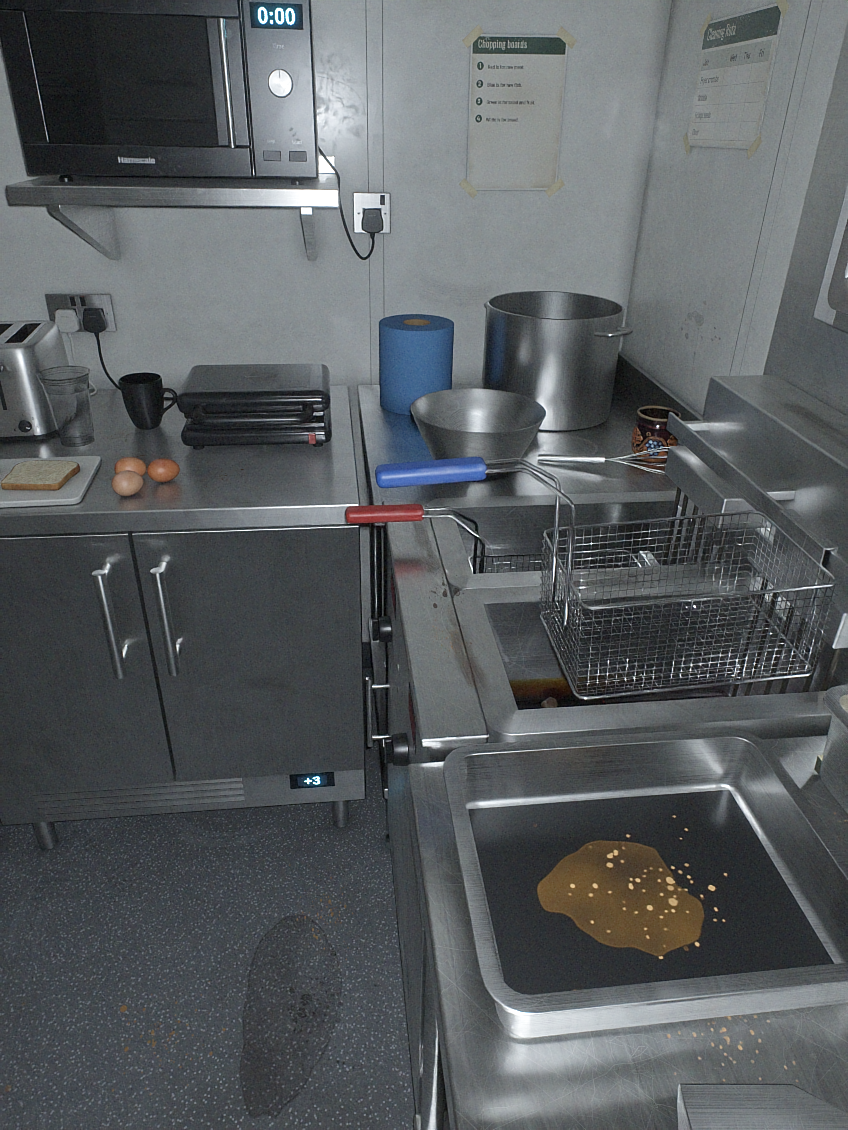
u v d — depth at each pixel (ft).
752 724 2.862
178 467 4.699
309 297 6.112
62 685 4.891
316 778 5.747
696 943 2.115
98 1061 4.623
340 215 5.846
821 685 3.172
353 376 6.462
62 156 4.321
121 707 5.027
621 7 5.397
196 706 5.092
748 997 1.898
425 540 3.995
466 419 5.277
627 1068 1.852
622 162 5.888
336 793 5.850
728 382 4.153
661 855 2.369
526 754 2.480
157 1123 4.347
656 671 3.805
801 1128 1.717
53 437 5.299
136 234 5.751
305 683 5.101
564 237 6.108
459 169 5.784
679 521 4.341
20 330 5.372
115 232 5.676
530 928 2.146
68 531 4.382
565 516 4.450
